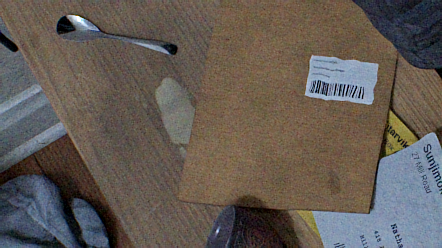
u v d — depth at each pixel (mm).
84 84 1115
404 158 1058
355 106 1104
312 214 1062
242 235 985
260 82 1114
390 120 1098
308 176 1059
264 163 1077
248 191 1064
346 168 1058
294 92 1111
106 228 1531
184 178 1076
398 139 1090
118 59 1125
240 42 1130
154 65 1124
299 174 1062
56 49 1128
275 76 1117
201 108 1103
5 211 1508
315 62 1123
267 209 1072
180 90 1114
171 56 1128
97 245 1484
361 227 1039
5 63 1378
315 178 1056
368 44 1131
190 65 1124
